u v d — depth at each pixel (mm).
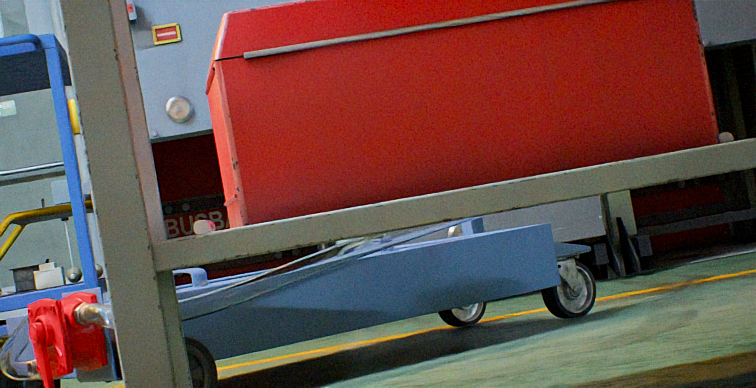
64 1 1263
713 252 4279
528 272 2729
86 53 1263
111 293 1257
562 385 1926
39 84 4598
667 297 3003
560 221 3801
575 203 3806
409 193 1445
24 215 4730
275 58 1433
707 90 1489
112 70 1265
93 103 1262
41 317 2355
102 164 1261
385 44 1448
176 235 4516
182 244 1270
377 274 2550
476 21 1456
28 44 3929
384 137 1444
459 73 1457
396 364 2606
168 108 3703
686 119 1485
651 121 1480
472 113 1457
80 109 1261
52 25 5560
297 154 1432
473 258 2664
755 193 4483
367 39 1443
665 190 4692
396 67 1449
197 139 4560
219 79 1427
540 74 1467
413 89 1450
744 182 4493
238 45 1433
